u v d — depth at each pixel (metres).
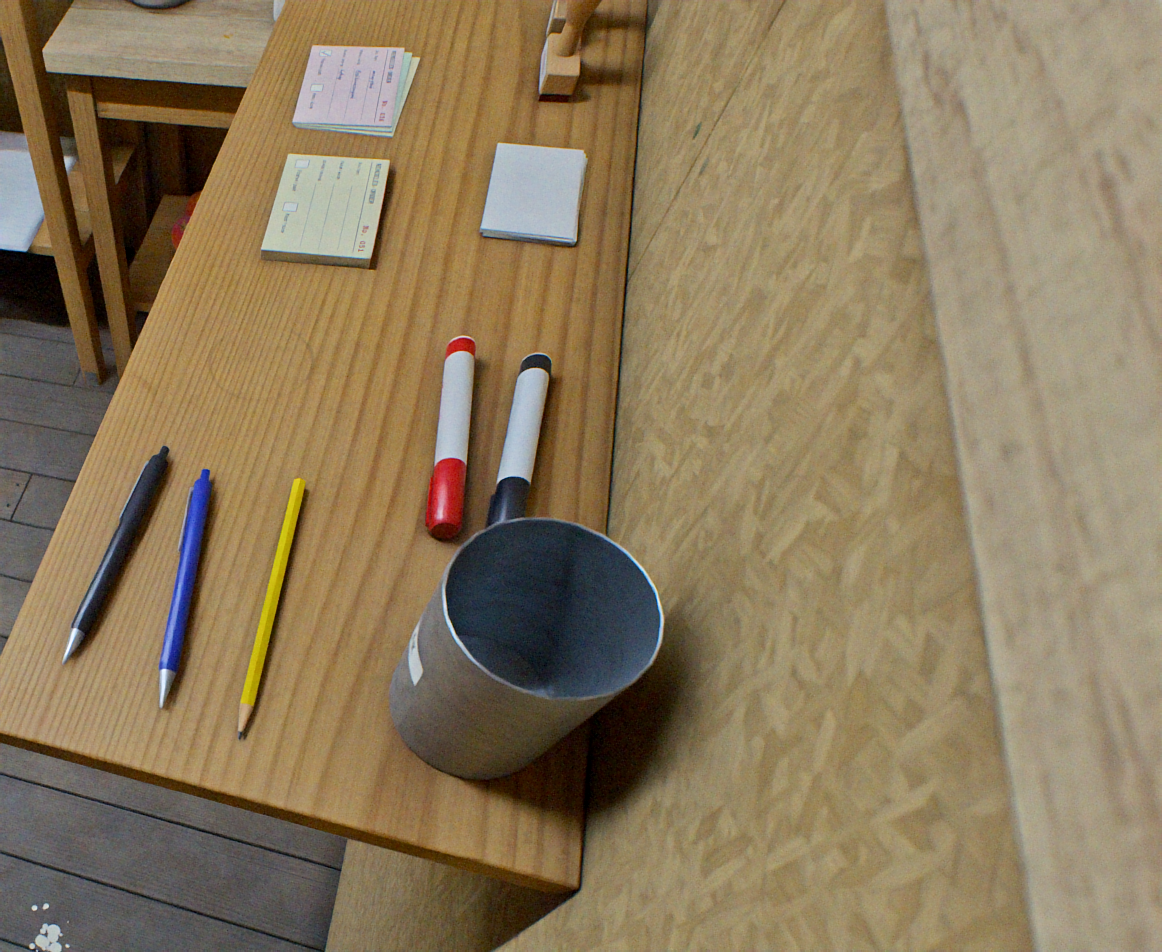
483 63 0.515
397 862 0.693
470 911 0.423
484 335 0.407
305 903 1.168
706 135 0.350
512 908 0.356
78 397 1.665
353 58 0.525
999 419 0.111
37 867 1.225
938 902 0.135
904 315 0.182
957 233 0.129
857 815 0.159
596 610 0.266
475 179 0.463
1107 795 0.084
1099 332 0.099
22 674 0.341
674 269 0.348
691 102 0.383
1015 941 0.120
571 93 0.482
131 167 1.563
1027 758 0.094
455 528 0.343
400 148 0.482
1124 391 0.094
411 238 0.445
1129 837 0.081
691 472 0.278
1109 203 0.102
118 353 1.569
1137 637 0.085
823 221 0.230
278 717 0.322
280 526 0.365
